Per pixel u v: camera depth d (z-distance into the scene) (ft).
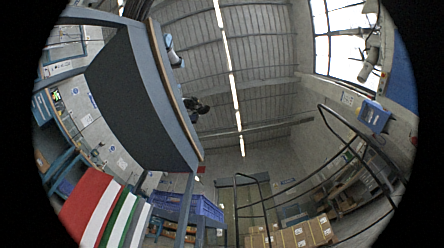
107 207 0.363
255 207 11.017
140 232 0.508
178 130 1.484
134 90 0.909
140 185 1.509
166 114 1.247
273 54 11.856
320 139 10.052
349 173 4.904
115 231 0.293
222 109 16.116
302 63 10.962
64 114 1.756
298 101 14.298
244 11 8.991
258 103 15.567
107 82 0.817
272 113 16.451
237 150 20.925
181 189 15.297
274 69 12.923
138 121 1.123
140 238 0.461
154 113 1.064
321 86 8.225
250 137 19.077
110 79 0.805
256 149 20.476
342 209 3.755
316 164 10.725
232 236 8.080
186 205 1.153
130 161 6.490
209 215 1.675
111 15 0.333
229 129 18.202
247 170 16.807
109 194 0.441
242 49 11.666
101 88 0.844
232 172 17.089
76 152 2.087
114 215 0.385
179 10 8.620
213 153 21.387
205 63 12.612
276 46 11.179
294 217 7.250
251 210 10.769
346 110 5.848
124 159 5.948
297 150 16.220
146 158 1.544
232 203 12.209
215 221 1.544
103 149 4.316
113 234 0.257
